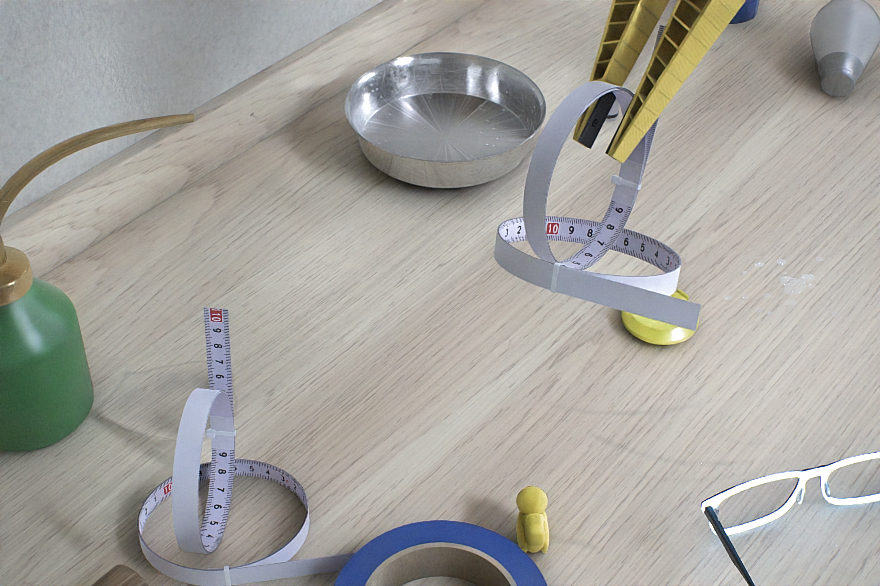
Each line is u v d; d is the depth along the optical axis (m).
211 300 0.891
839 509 0.760
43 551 0.731
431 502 0.761
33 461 0.781
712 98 1.087
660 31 0.670
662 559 0.732
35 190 0.888
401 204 0.974
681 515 0.755
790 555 0.735
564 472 0.779
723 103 1.081
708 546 0.739
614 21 0.662
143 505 0.739
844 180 1.002
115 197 0.931
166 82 0.944
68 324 0.765
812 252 0.936
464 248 0.936
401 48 1.129
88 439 0.795
